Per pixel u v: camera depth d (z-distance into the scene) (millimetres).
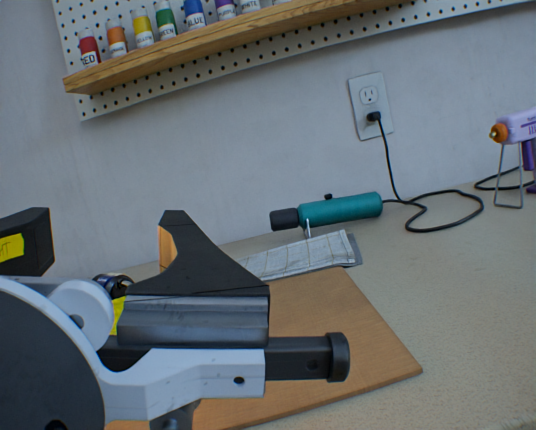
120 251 889
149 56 669
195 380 100
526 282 369
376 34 772
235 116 819
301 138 820
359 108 797
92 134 841
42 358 74
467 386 264
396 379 291
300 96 804
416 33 767
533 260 406
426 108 794
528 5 740
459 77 778
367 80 786
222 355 103
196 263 135
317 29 743
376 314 389
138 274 793
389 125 800
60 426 69
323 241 663
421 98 791
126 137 839
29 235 163
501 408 234
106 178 858
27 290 84
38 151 855
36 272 168
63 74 820
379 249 574
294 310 448
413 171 820
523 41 755
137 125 833
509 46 759
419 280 444
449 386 270
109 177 858
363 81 787
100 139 843
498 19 750
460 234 540
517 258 422
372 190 832
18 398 63
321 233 732
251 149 830
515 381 252
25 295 83
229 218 860
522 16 746
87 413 80
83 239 889
